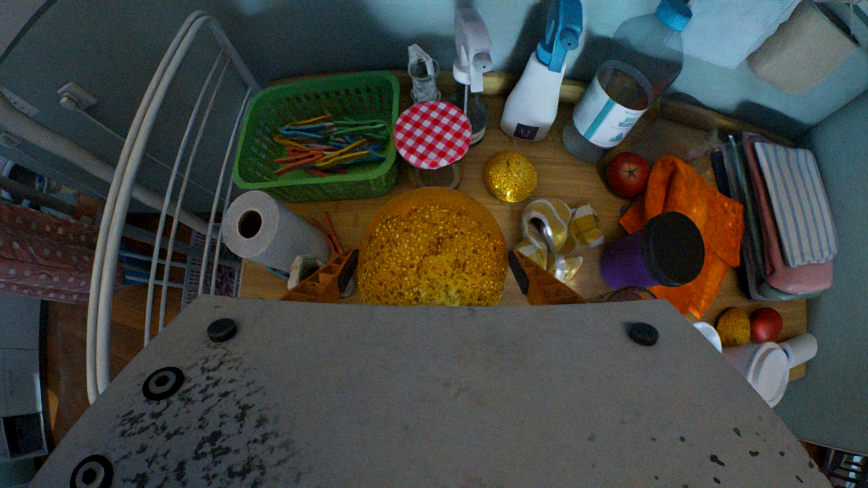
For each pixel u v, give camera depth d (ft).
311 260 1.006
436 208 0.452
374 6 1.071
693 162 1.442
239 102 1.662
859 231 0.826
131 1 0.745
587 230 1.319
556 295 0.401
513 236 1.393
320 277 0.422
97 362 0.540
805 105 1.008
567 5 0.714
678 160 1.143
